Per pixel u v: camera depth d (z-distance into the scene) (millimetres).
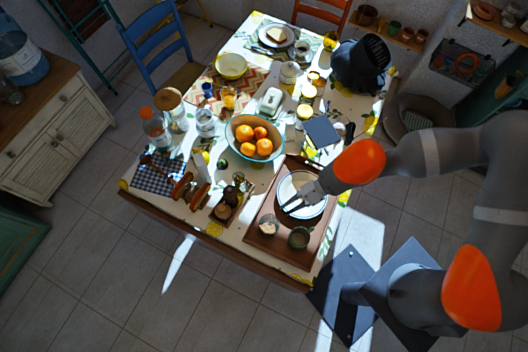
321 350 1545
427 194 1985
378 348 1565
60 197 1790
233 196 939
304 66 1368
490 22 1372
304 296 1659
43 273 1595
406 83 2178
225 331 1554
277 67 1358
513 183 578
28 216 1637
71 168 1758
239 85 1292
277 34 1416
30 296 1537
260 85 1301
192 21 2531
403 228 1870
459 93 2019
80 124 1680
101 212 1772
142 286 1616
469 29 1613
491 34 1572
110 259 1662
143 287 1614
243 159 1146
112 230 1733
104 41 2015
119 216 1771
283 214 1058
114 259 1664
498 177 599
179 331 1536
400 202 1945
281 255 947
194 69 1717
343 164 783
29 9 1425
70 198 1793
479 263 609
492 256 598
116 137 1997
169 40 2415
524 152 550
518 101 1790
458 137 671
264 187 1104
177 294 1614
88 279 1605
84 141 1772
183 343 1512
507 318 572
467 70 1669
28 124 1344
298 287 995
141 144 1988
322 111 1270
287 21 2455
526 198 576
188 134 1175
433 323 844
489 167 625
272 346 1539
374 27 2008
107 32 2001
